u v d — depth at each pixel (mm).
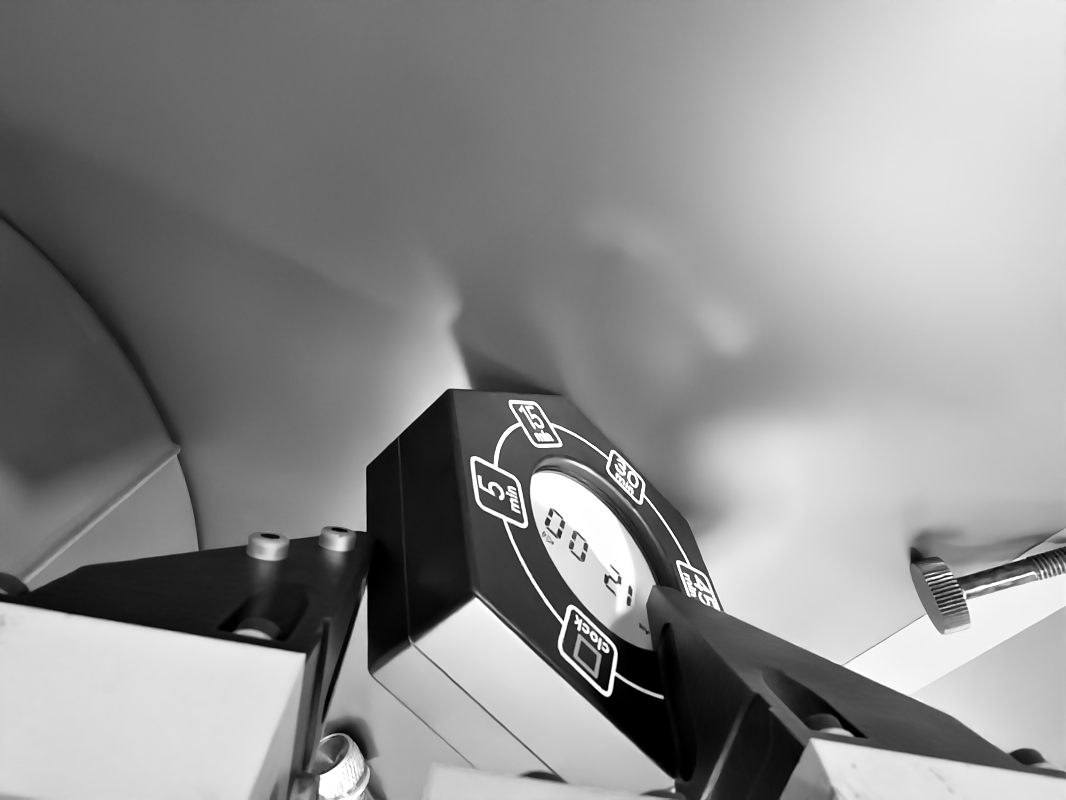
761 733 91
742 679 98
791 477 175
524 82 153
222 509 217
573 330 172
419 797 249
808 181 149
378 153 165
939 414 162
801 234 153
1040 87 134
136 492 188
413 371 185
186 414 206
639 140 152
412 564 122
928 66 137
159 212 182
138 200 182
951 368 157
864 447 168
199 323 193
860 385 163
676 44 144
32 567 152
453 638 111
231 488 213
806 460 172
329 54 159
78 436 173
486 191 163
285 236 178
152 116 173
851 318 158
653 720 119
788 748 82
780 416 170
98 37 168
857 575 181
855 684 106
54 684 63
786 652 115
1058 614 174
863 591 183
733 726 97
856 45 138
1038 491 164
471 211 166
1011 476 164
